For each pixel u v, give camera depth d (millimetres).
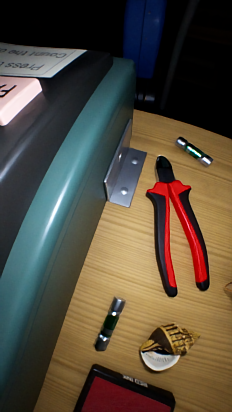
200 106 1243
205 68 1042
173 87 1312
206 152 199
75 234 105
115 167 150
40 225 72
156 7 255
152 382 130
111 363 136
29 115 61
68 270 113
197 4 407
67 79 74
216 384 128
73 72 78
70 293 140
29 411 108
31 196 70
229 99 1286
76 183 85
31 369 86
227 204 179
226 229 171
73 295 154
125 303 144
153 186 186
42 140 64
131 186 182
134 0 253
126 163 191
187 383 129
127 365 135
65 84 72
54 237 77
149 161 195
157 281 158
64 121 74
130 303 152
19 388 75
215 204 179
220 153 199
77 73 77
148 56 329
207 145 202
